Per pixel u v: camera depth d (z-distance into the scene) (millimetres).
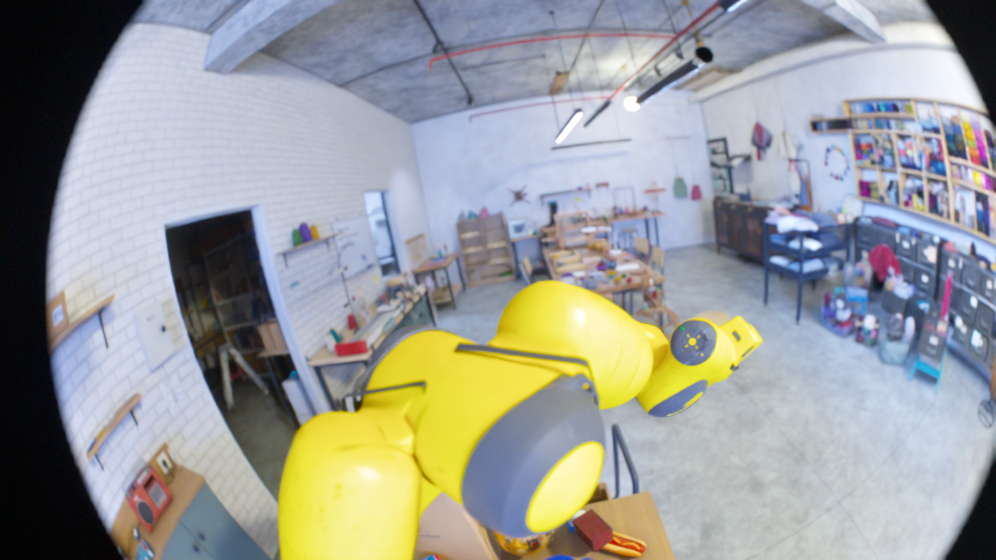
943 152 832
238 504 1106
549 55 3862
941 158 895
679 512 1445
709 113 5894
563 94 6042
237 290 3442
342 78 2951
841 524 844
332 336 2487
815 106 2943
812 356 2331
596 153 6402
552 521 173
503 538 564
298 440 165
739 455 1684
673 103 6095
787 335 2786
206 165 1284
